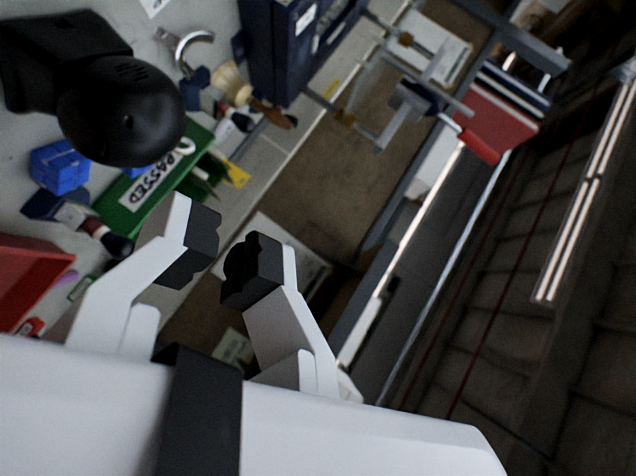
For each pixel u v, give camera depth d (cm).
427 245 669.2
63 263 49.4
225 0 52.9
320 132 111.4
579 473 264.8
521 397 355.6
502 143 141.5
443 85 121.9
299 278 98.2
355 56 116.5
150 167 54.0
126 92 29.1
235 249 11.3
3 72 30.1
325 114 113.3
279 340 9.9
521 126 128.7
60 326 6.4
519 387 365.7
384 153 112.3
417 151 114.0
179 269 9.1
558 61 129.0
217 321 92.8
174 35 46.4
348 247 102.5
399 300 634.5
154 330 6.7
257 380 9.4
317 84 111.8
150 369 5.6
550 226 471.0
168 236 8.3
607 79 594.6
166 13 43.9
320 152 109.5
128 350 6.2
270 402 6.7
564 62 129.2
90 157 30.9
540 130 608.6
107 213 53.7
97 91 28.4
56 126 39.4
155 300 88.9
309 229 102.5
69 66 29.4
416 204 679.0
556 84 701.0
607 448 258.0
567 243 298.0
